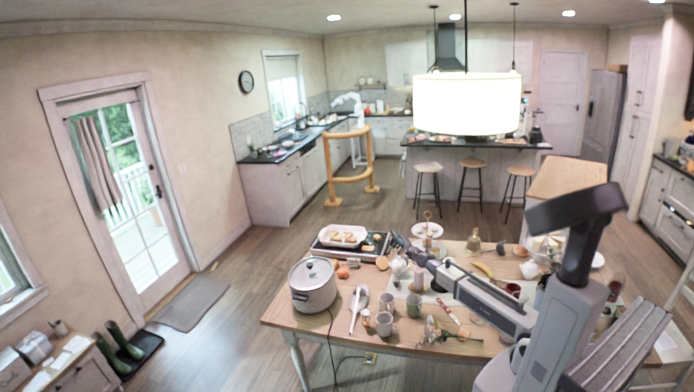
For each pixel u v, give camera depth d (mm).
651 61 2801
